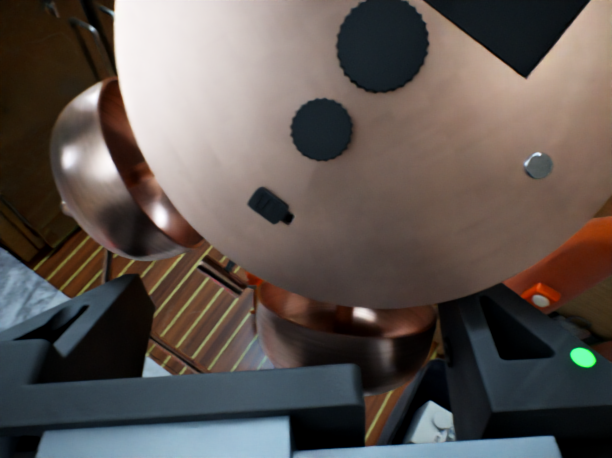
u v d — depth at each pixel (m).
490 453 0.076
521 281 0.716
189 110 0.106
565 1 0.093
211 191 0.109
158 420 0.077
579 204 0.101
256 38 0.101
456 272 0.107
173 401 0.078
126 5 0.102
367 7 0.093
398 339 0.115
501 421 0.101
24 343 0.088
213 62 0.103
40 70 0.996
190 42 0.102
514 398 0.099
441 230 0.105
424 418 0.989
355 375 0.079
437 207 0.104
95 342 0.106
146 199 0.155
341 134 0.099
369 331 0.157
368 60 0.095
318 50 0.100
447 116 0.100
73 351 0.097
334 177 0.105
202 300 1.303
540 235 0.103
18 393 0.081
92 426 0.078
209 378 0.080
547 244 0.104
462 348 0.117
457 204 0.104
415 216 0.105
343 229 0.108
